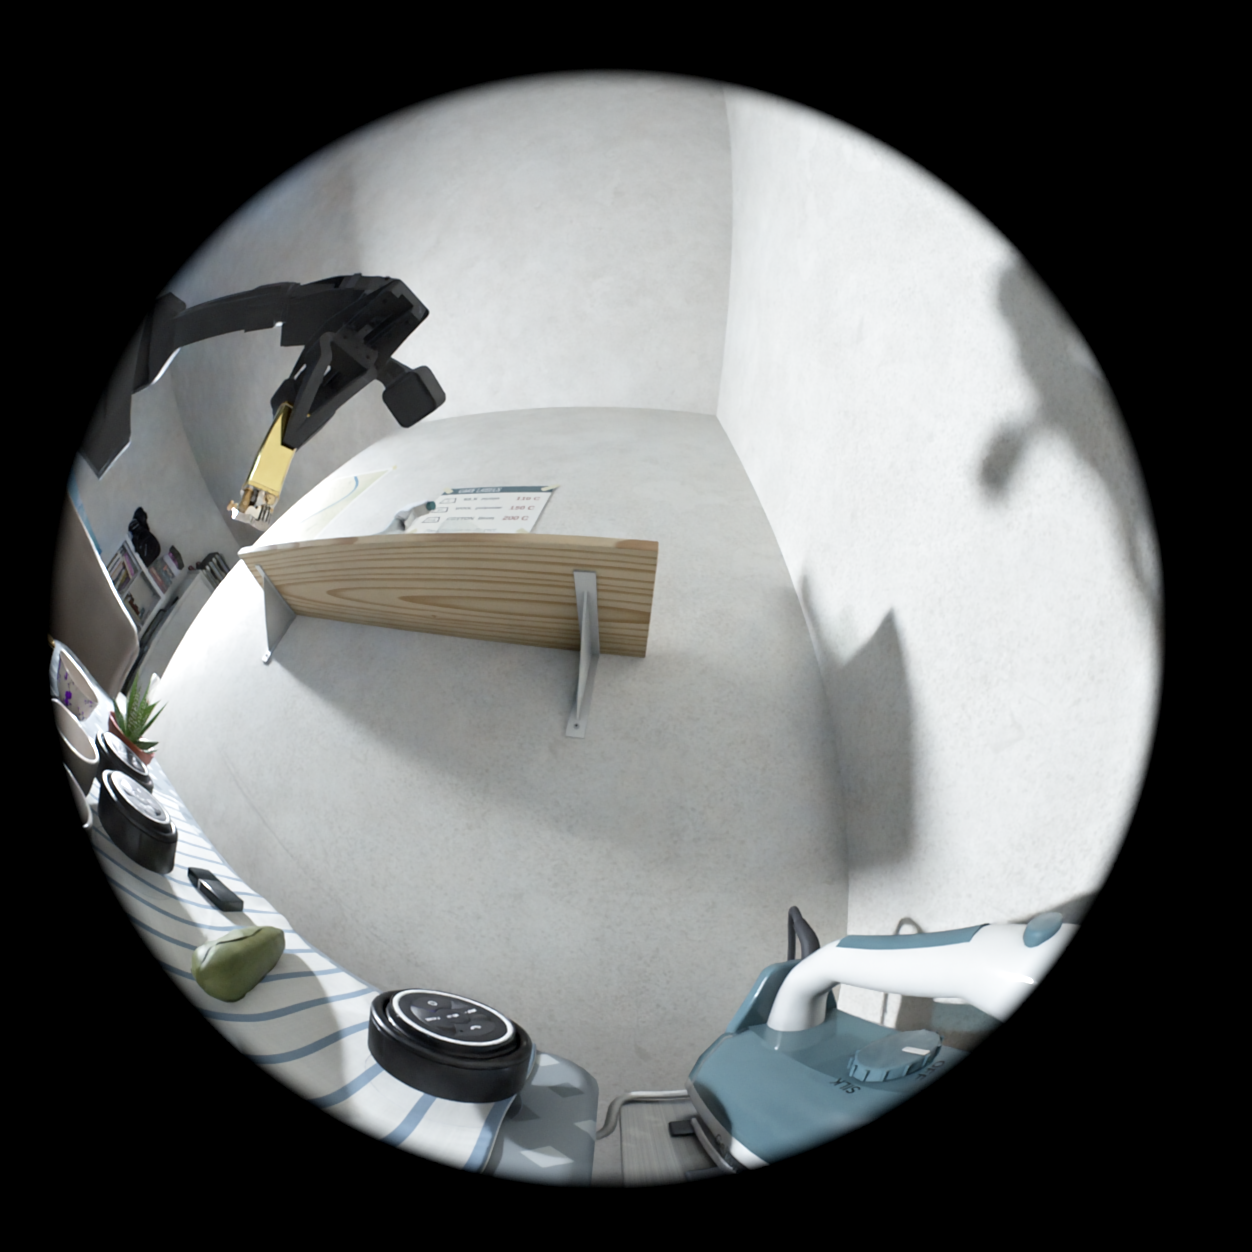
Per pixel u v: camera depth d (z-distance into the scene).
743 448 0.840
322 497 0.865
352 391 0.136
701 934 0.224
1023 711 0.096
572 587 0.351
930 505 0.200
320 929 0.182
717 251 0.665
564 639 0.423
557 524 0.636
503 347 1.073
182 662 0.404
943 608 0.192
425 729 0.366
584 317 0.963
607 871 0.271
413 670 0.421
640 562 0.314
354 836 0.270
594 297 0.892
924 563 0.216
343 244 0.480
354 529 0.685
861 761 0.283
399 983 0.167
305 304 0.112
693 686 0.405
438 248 0.661
